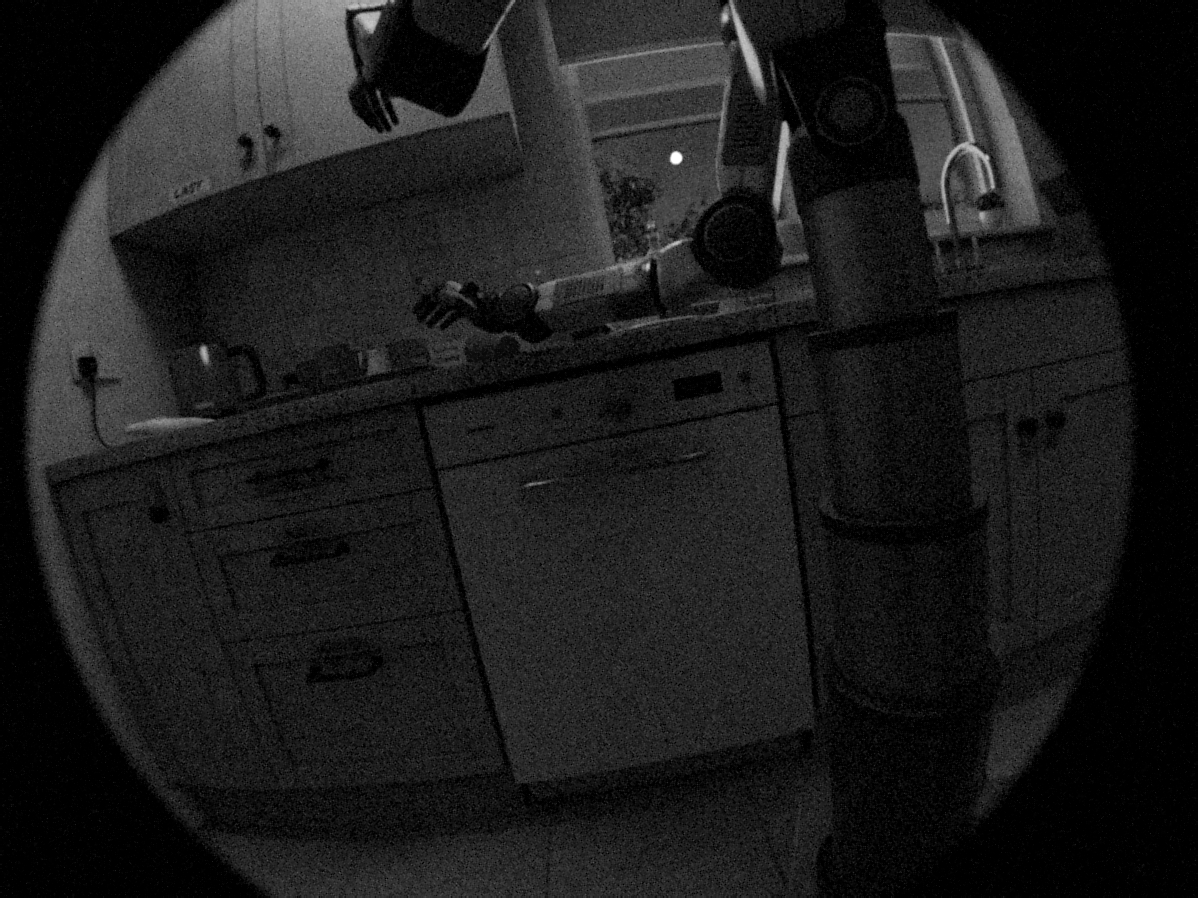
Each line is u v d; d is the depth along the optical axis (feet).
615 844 2.725
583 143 4.852
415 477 2.686
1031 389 2.630
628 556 2.732
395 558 2.765
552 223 4.405
